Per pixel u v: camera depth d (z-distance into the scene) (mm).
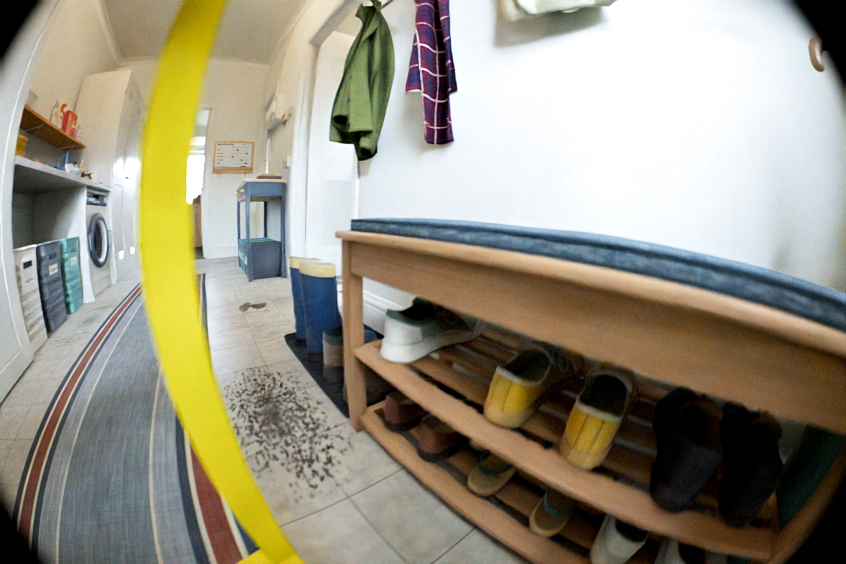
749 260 254
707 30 176
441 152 800
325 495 411
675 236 375
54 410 261
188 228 120
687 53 242
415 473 439
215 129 2632
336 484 441
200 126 4378
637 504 171
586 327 210
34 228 604
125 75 1098
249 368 813
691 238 349
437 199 839
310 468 472
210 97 2438
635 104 376
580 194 517
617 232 468
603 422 232
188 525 247
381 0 880
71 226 888
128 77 1133
